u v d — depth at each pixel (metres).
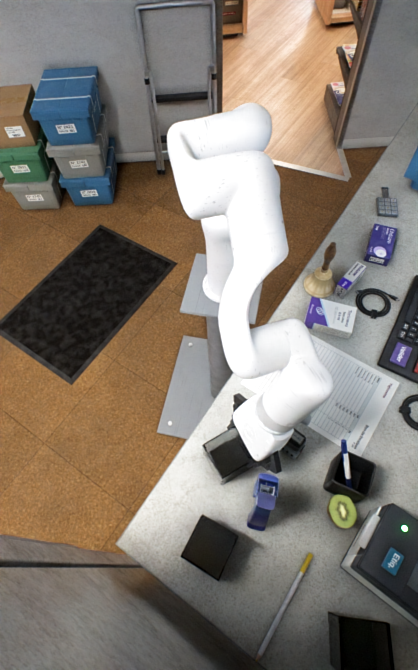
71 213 2.603
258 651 0.698
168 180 2.700
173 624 0.734
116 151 2.754
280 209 0.600
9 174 2.400
